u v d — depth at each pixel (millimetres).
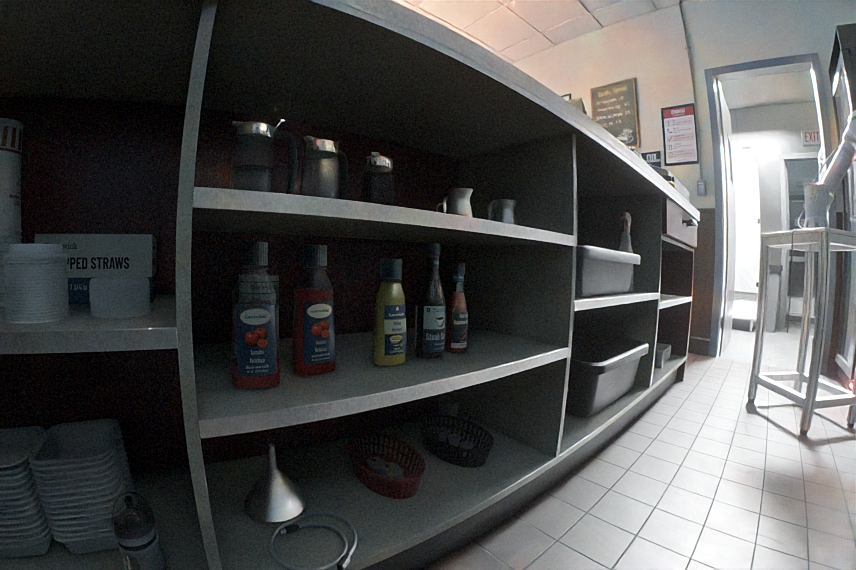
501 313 1020
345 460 846
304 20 438
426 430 999
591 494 900
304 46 506
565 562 657
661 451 1079
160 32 405
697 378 1842
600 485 938
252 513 586
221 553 484
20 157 383
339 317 939
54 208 521
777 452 881
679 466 961
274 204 420
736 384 1650
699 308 2436
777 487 704
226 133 736
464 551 723
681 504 772
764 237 1311
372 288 992
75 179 545
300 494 652
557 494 921
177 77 546
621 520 765
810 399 922
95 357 590
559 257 862
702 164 2362
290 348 761
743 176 3269
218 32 437
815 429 943
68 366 552
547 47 3555
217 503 611
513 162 973
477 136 919
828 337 1531
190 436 369
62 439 442
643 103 2753
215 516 572
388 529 605
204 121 703
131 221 628
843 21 1167
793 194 4734
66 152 526
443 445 847
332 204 465
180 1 352
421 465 767
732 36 1973
